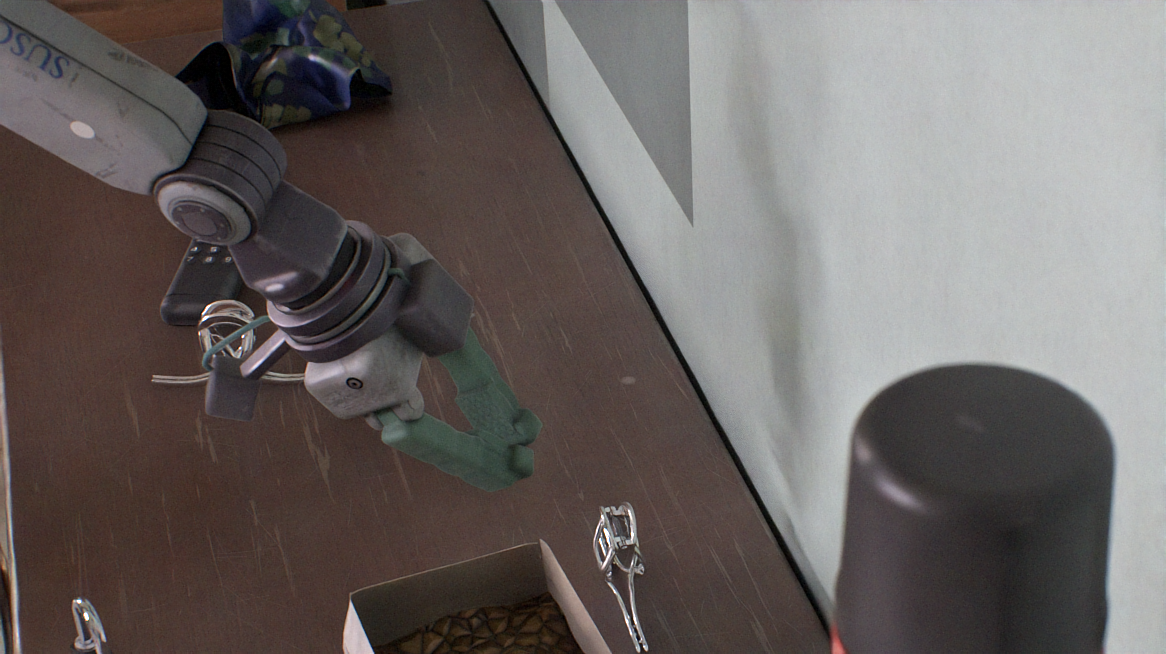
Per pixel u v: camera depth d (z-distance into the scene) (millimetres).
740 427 1260
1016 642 535
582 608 1049
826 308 1047
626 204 1449
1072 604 537
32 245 1496
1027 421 540
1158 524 724
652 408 1314
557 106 1621
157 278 1455
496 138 1612
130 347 1384
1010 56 770
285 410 1321
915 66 865
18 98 892
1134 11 669
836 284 1024
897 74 887
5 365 1370
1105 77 698
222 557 1203
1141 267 699
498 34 1765
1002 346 831
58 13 888
